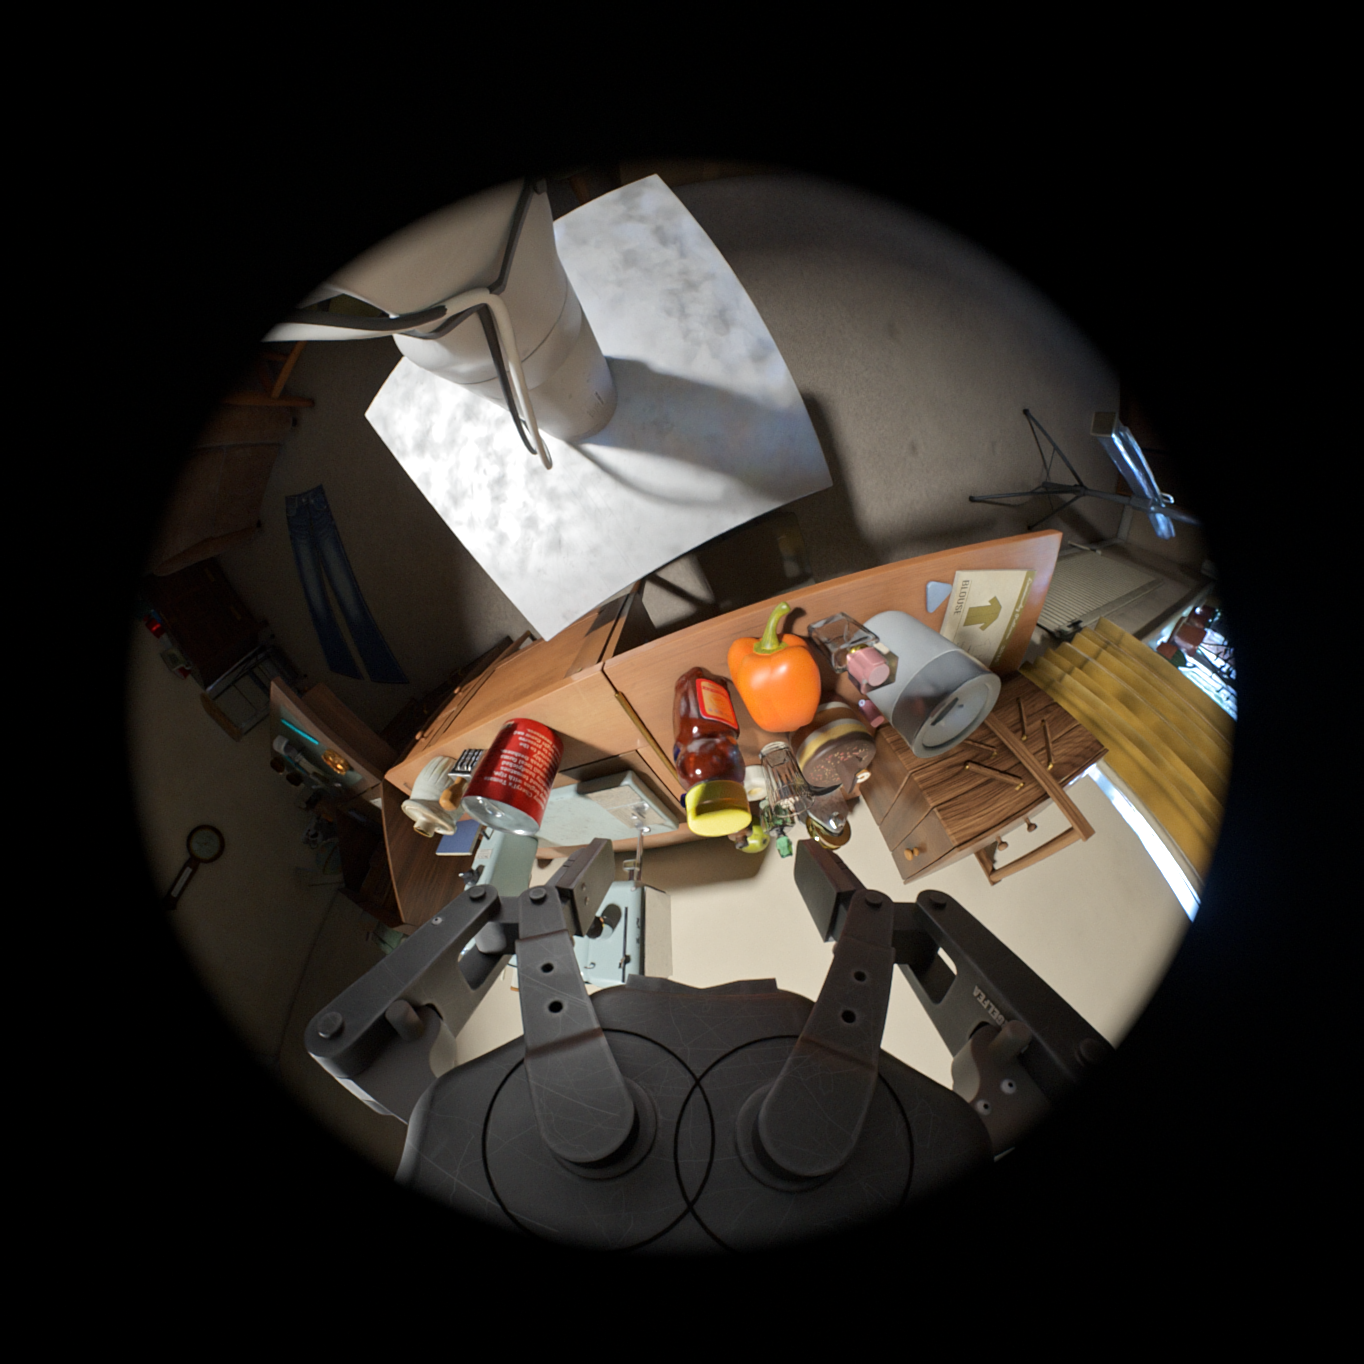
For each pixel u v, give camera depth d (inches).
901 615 7.44
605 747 12.57
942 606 7.98
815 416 20.09
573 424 6.11
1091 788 7.49
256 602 20.65
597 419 6.58
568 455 8.10
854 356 13.88
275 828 25.18
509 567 11.04
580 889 2.80
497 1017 12.85
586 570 11.62
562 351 2.82
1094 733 6.30
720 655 9.55
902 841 11.58
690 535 10.83
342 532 21.24
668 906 11.53
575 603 12.68
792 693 7.12
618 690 10.42
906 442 20.09
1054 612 16.00
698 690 8.69
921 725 5.75
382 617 32.53
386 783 16.21
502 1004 13.85
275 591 21.64
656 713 11.29
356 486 17.84
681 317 4.45
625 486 9.25
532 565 11.15
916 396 15.42
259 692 27.38
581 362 3.53
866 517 28.05
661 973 8.45
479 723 11.68
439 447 6.59
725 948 14.46
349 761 14.03
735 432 7.81
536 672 15.36
